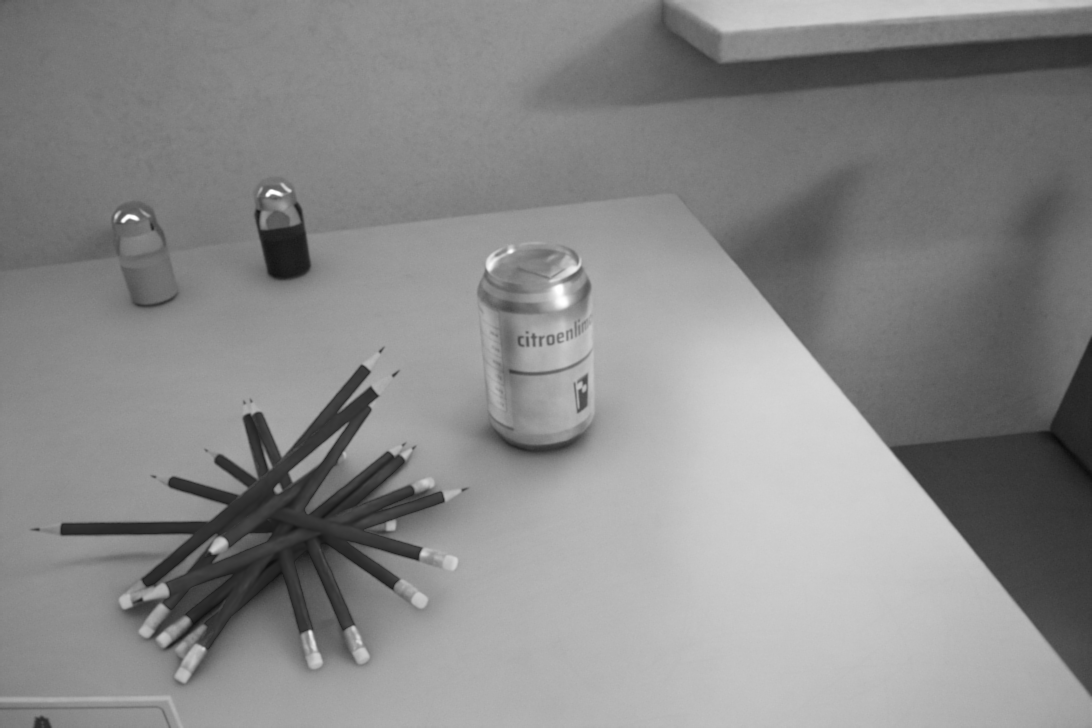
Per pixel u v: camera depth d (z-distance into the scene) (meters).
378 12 0.913
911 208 1.138
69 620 0.468
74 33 0.871
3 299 0.788
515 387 0.543
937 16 0.842
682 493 0.534
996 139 1.110
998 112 1.092
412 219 1.029
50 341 0.720
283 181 0.764
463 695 0.420
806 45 0.832
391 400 0.629
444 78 0.958
